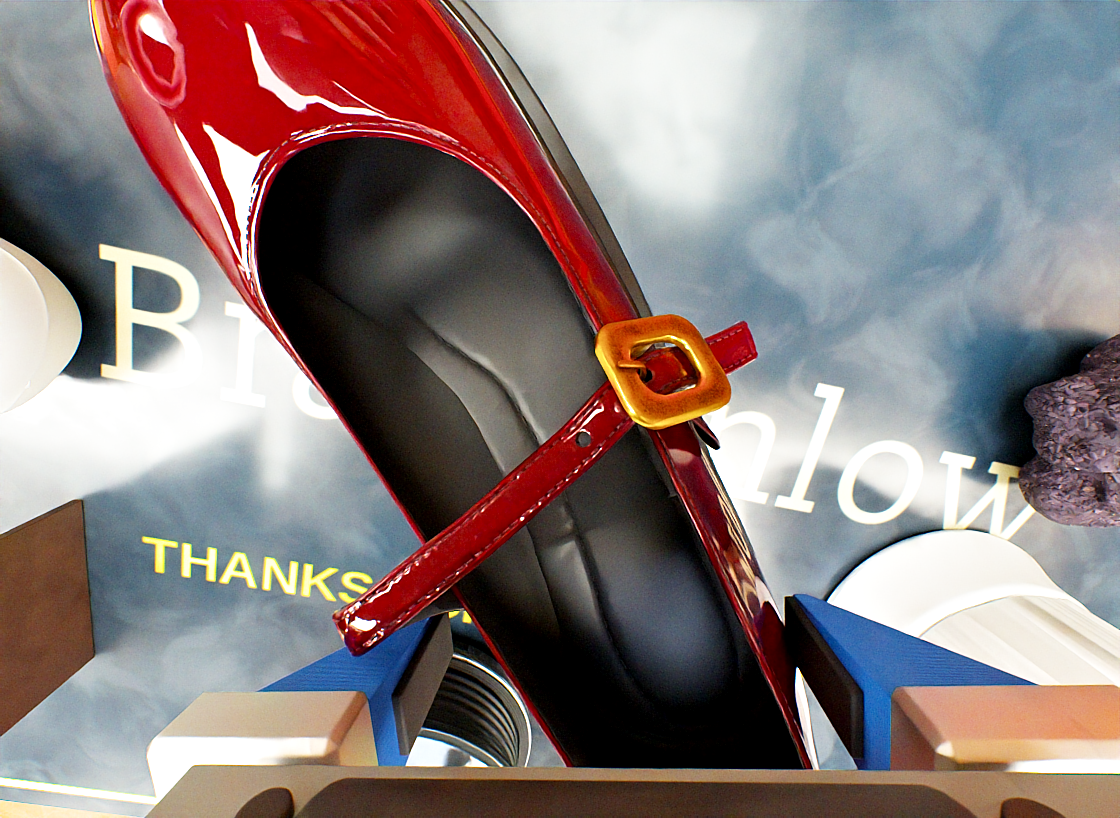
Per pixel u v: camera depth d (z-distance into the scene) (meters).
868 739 0.077
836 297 0.161
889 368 0.168
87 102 0.141
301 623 0.187
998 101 0.148
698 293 0.160
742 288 0.160
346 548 0.180
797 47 0.143
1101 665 0.130
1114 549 0.189
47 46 0.137
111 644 0.187
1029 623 0.147
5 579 0.149
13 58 0.137
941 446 0.176
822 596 0.191
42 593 0.162
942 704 0.064
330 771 0.058
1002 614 0.152
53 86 0.139
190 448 0.168
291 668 0.192
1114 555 0.190
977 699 0.064
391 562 0.182
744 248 0.157
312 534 0.178
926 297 0.162
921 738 0.062
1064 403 0.151
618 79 0.143
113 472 0.169
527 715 0.189
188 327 0.158
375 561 0.181
